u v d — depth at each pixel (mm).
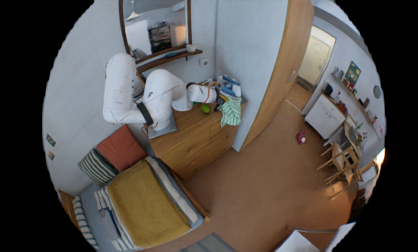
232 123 757
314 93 1534
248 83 764
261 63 583
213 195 1112
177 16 430
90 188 505
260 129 1401
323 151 1402
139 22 316
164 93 243
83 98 315
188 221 499
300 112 2057
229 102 693
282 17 280
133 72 185
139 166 687
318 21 554
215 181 1222
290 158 1385
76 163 363
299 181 1137
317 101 1342
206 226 860
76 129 328
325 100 1182
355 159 450
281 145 1533
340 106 956
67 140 249
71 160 300
